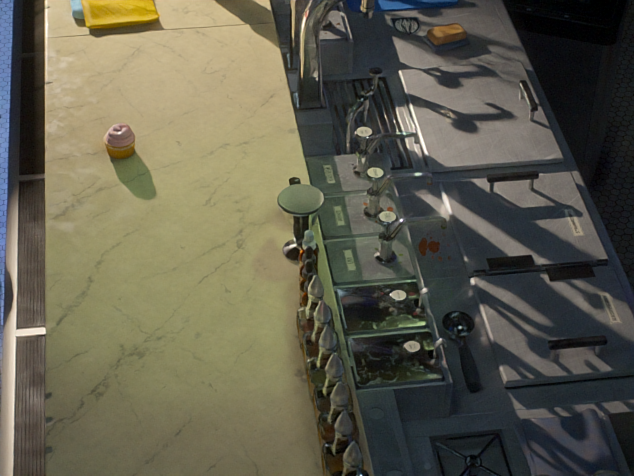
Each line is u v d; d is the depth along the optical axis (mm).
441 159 3115
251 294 2592
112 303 2571
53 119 2983
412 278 2728
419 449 2519
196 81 3090
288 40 3242
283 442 2330
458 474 2543
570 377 2630
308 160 2982
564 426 2547
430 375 2525
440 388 2527
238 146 2920
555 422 2554
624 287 2837
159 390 2413
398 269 2733
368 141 3188
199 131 2956
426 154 3131
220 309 2562
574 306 2766
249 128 2966
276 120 2987
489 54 3449
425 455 2509
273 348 2490
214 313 2554
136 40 3208
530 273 2835
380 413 2467
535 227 2940
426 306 2667
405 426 2559
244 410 2381
